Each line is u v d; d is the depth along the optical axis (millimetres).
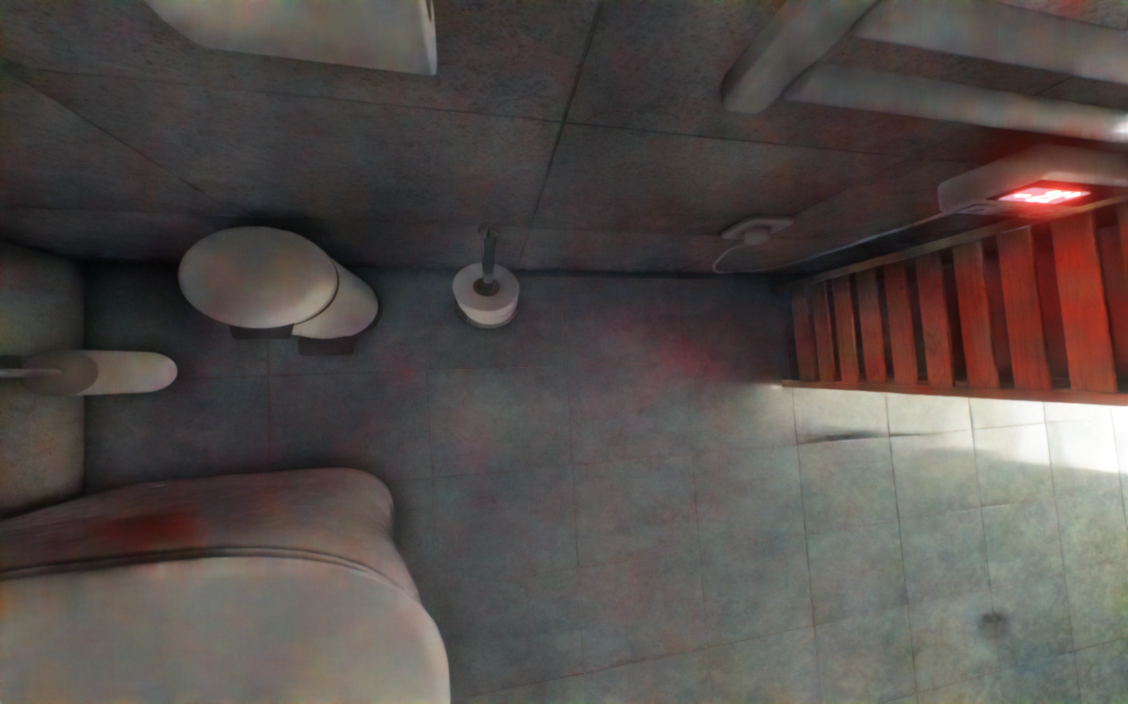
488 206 491
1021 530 1062
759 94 223
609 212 523
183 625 281
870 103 222
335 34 142
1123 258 432
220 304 467
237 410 695
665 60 263
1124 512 1152
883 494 975
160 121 308
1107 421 1160
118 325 667
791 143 370
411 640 313
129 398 663
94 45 236
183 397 679
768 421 920
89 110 293
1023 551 1059
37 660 262
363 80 272
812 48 192
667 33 242
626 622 817
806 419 942
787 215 557
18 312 563
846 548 942
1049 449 1104
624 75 276
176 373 677
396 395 752
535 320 818
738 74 220
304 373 721
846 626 928
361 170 393
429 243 625
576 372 830
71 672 266
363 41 146
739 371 912
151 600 279
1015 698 1020
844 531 944
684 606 846
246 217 498
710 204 508
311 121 315
